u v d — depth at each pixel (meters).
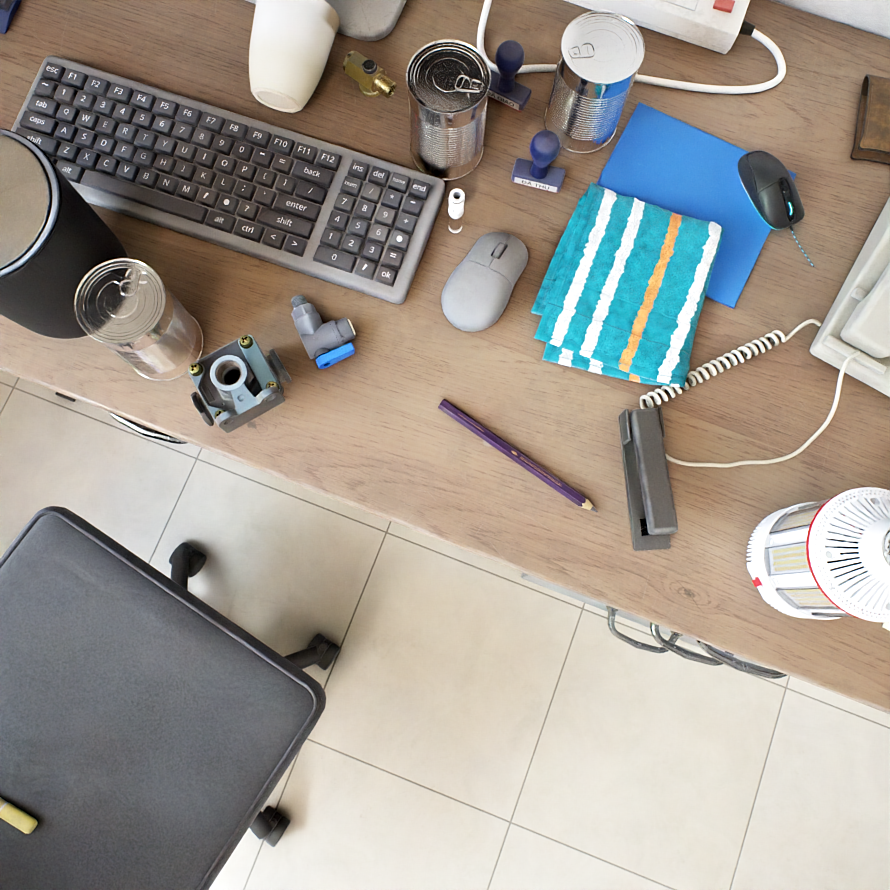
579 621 1.423
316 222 0.751
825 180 0.783
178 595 0.983
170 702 0.951
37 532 0.993
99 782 0.928
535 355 0.742
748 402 0.734
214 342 0.741
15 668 0.943
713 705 1.394
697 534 0.707
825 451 0.725
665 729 1.385
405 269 0.743
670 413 0.731
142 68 0.802
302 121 0.791
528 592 1.432
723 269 0.758
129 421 0.787
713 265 0.746
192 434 0.722
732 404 0.733
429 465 0.718
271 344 0.741
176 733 0.943
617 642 1.415
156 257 0.759
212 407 0.671
